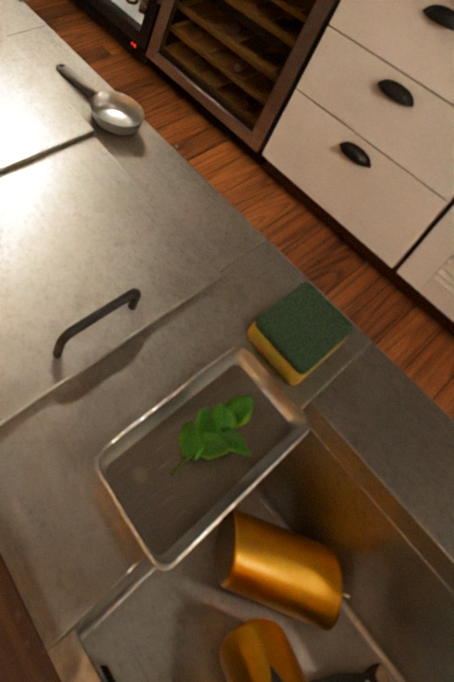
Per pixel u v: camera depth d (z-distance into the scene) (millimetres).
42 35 1026
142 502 506
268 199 2029
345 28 1683
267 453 551
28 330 603
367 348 654
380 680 572
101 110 895
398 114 1619
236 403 569
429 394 1570
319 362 613
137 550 482
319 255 1875
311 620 582
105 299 643
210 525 486
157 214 745
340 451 582
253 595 590
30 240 688
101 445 539
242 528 610
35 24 1050
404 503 538
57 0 2832
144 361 605
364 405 603
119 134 841
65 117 845
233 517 624
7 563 464
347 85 1721
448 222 1580
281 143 1966
